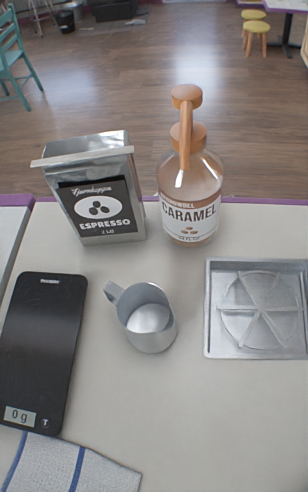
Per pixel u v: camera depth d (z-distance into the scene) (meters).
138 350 0.522
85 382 0.500
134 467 0.421
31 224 0.693
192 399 0.469
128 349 0.524
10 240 0.676
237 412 0.450
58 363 0.504
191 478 0.404
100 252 0.633
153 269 0.600
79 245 0.648
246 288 0.573
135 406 0.472
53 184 0.478
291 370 0.472
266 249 0.595
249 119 2.173
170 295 0.569
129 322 0.547
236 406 0.455
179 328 0.535
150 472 0.415
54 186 0.482
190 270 0.591
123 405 0.475
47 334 0.534
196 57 2.759
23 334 0.537
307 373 0.465
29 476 0.417
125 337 0.536
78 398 0.487
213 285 0.612
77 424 0.464
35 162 0.440
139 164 2.030
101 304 0.574
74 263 0.626
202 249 0.611
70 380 0.504
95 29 3.442
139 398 0.479
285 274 0.605
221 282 0.613
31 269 0.630
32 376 0.495
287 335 0.541
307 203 0.640
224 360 0.496
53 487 0.407
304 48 2.347
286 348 0.529
